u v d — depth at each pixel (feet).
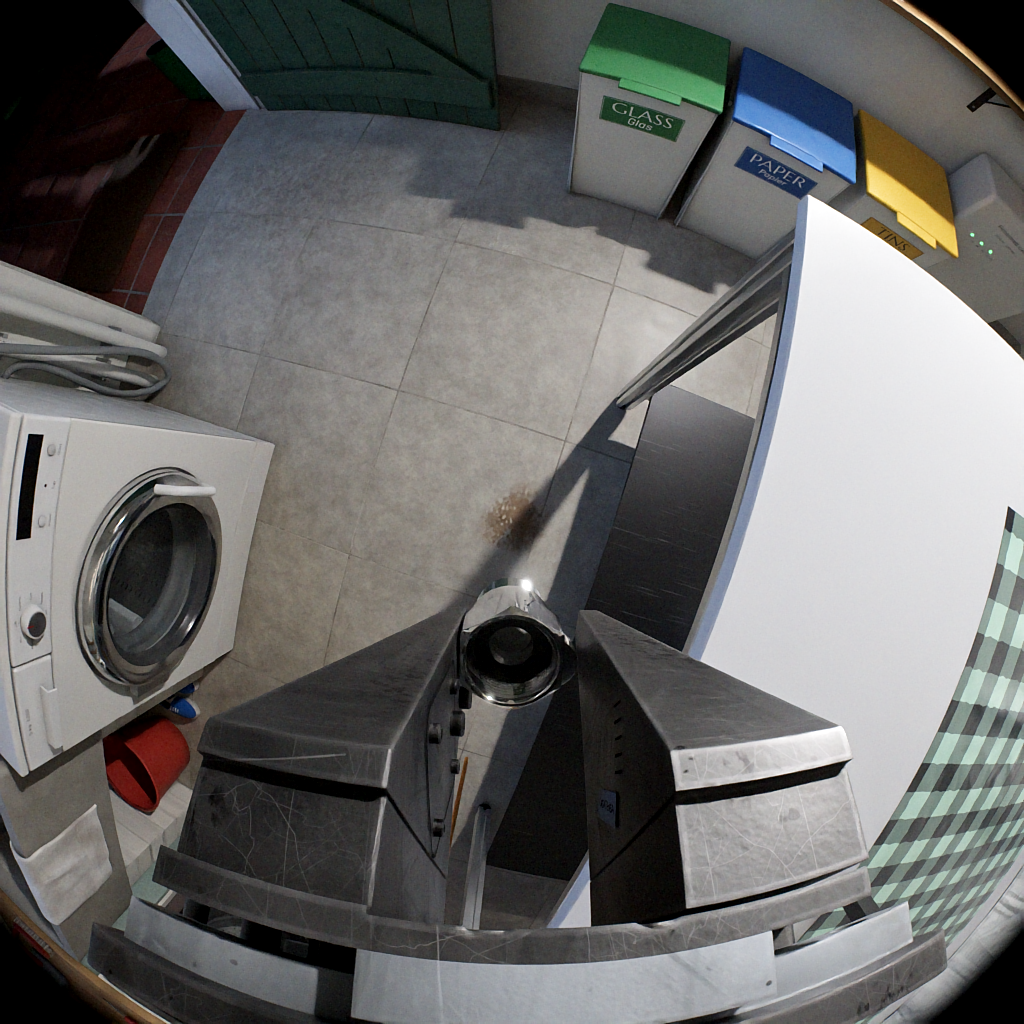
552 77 3.302
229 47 2.476
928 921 1.071
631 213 3.804
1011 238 1.837
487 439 3.965
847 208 2.443
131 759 3.866
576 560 4.012
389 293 3.900
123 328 3.398
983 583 0.975
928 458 0.959
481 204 3.828
